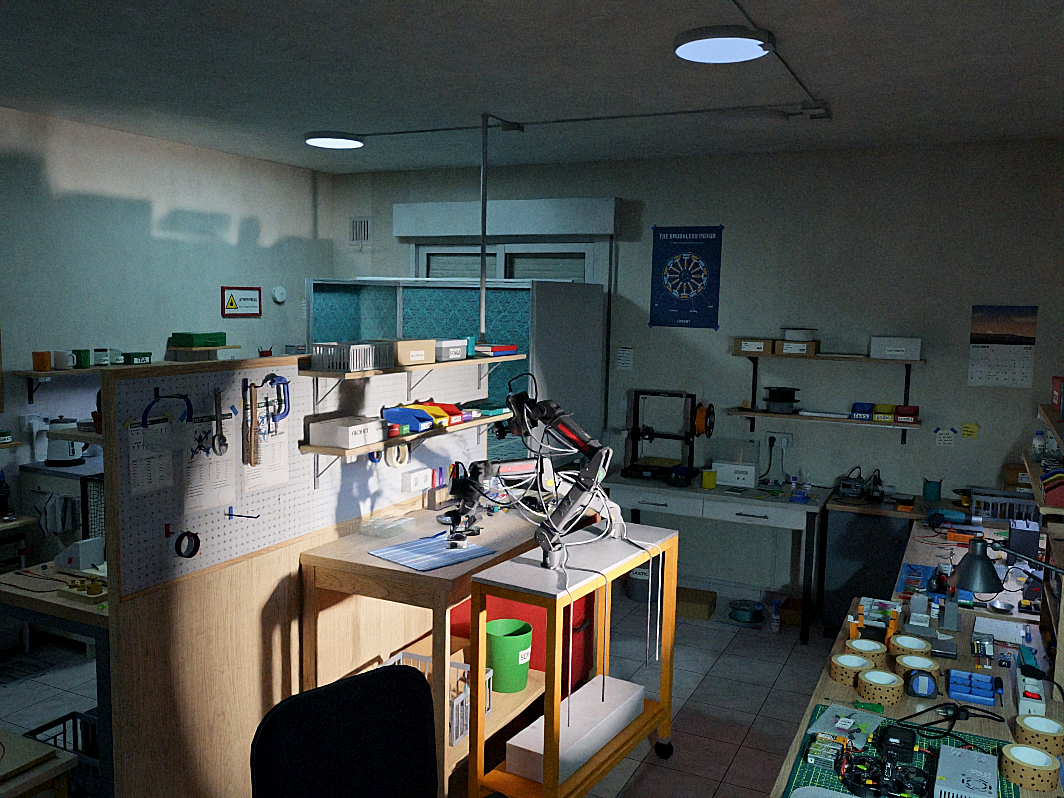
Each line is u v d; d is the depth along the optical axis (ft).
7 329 14.289
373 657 11.897
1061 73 10.696
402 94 12.541
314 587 10.398
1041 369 15.192
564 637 12.665
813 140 15.449
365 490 11.497
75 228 15.240
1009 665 8.498
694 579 18.189
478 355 13.168
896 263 16.020
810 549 15.259
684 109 13.149
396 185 20.404
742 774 11.192
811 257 16.639
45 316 14.857
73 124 15.078
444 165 19.328
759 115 13.012
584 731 10.000
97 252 15.650
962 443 15.822
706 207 17.398
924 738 7.074
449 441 13.278
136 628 8.418
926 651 8.466
